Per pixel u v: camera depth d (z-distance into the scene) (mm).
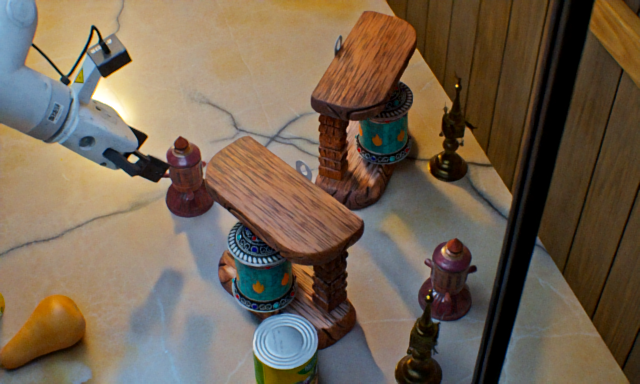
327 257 1064
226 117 1491
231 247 1134
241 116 1493
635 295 1718
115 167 1194
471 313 1239
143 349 1197
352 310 1212
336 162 1334
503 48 2010
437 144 1453
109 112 1214
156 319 1229
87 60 1142
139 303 1246
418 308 1244
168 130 1471
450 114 1335
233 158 1152
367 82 1249
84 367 1178
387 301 1252
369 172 1371
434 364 1165
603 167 1724
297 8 1686
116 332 1214
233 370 1178
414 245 1317
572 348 1201
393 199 1375
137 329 1218
